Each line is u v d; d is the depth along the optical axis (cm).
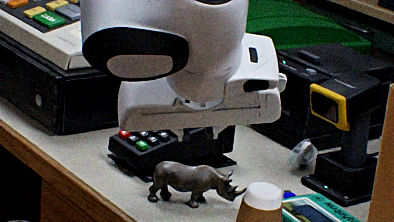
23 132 164.1
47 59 166.7
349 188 149.1
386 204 118.0
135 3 105.7
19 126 166.4
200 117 125.1
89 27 107.0
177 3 104.1
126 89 122.1
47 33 169.9
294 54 172.0
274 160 162.6
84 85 162.8
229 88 116.2
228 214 142.4
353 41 292.4
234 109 124.5
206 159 158.9
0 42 174.5
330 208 137.7
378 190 118.6
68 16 174.2
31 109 167.6
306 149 160.1
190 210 142.5
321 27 285.9
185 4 103.7
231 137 158.8
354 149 150.4
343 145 151.4
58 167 152.3
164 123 125.5
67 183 150.1
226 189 142.9
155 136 153.9
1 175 210.7
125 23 105.4
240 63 116.2
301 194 151.1
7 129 164.8
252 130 174.5
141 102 120.4
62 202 155.2
